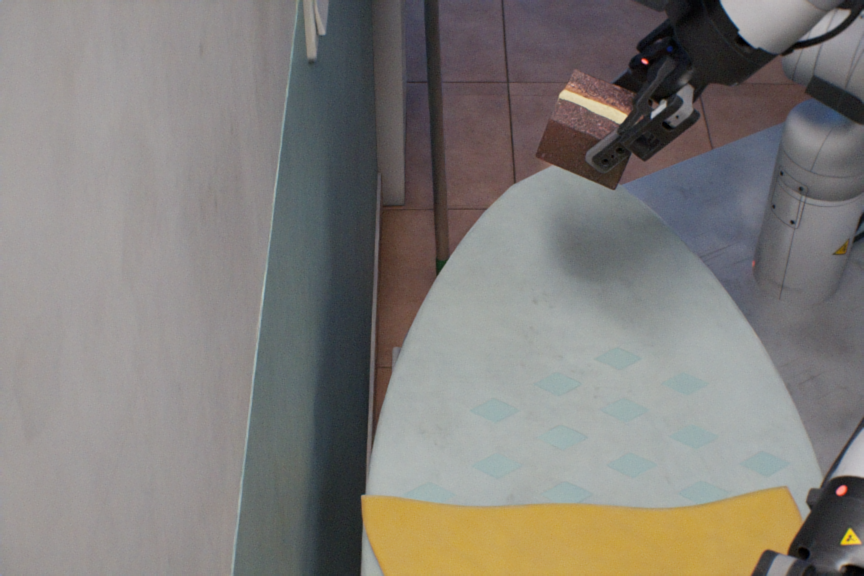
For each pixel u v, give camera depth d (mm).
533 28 3068
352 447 1734
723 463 1125
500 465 1124
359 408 1909
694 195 1504
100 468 411
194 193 579
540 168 2733
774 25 957
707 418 1159
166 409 516
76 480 383
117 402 435
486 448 1137
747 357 1207
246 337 744
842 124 1239
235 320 702
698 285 1269
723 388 1182
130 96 453
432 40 2121
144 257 477
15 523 325
